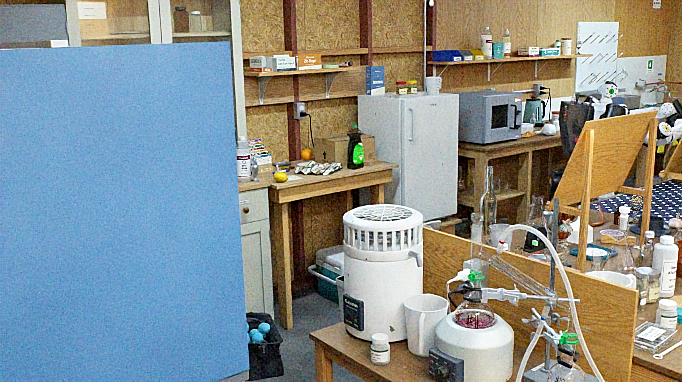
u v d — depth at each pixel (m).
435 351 1.645
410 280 1.849
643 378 1.601
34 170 1.420
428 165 4.231
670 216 2.786
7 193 1.394
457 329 1.625
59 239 1.478
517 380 1.661
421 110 4.112
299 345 3.642
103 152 1.507
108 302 1.574
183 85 1.599
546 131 4.873
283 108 4.235
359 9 4.464
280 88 4.094
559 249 2.406
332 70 4.064
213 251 1.727
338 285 3.626
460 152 4.613
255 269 3.627
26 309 1.458
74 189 1.480
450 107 4.264
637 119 2.214
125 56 1.501
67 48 1.420
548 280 1.735
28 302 1.458
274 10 4.075
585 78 6.031
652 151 2.285
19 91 1.375
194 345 1.739
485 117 4.446
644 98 6.745
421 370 1.727
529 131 4.850
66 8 2.978
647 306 1.886
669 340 1.673
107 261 1.556
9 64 1.354
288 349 3.598
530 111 5.333
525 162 4.767
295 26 4.083
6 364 1.449
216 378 1.798
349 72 4.396
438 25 4.816
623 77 6.430
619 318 1.582
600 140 2.133
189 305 1.710
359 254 1.833
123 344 1.615
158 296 1.652
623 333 1.579
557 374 1.645
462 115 4.608
